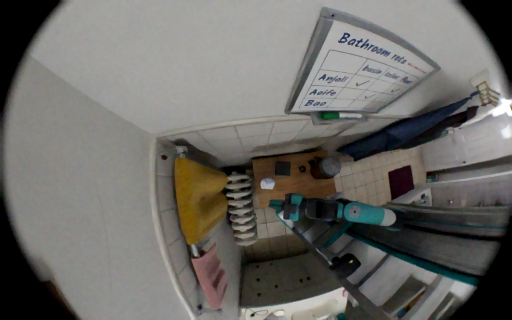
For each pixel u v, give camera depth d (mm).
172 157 400
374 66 144
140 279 127
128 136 214
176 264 256
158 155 324
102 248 93
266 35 112
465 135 725
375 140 581
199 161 647
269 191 739
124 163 198
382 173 1609
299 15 85
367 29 81
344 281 359
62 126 67
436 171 1466
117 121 182
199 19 79
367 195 1523
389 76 160
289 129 428
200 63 139
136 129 241
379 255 529
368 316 329
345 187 1544
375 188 1549
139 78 127
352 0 55
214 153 601
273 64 161
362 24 76
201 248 352
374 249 544
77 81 70
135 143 236
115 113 174
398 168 1633
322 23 87
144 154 266
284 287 714
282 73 181
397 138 463
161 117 240
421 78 140
